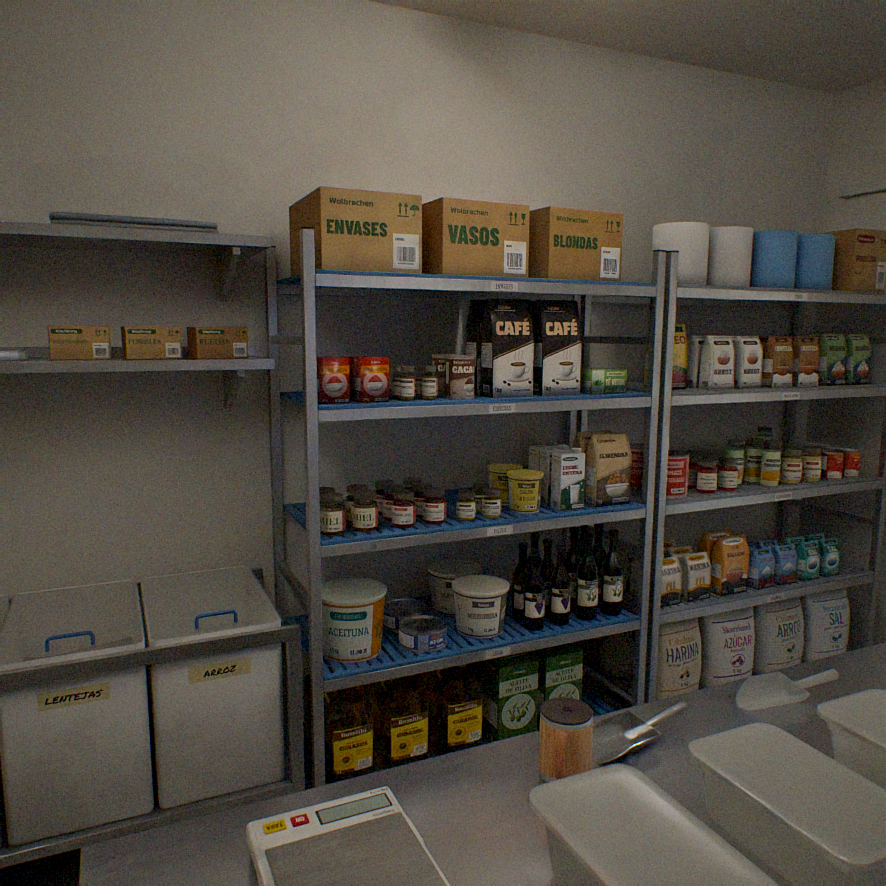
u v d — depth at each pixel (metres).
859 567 3.301
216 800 1.975
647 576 2.547
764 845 0.940
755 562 2.837
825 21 2.524
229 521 2.432
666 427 2.489
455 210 2.114
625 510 2.471
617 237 2.371
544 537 2.966
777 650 2.935
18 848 1.788
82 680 1.804
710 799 1.022
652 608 2.584
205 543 2.409
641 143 2.896
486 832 1.007
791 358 2.747
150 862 0.947
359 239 2.012
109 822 1.881
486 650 2.316
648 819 0.939
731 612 2.874
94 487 2.247
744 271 2.611
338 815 0.978
